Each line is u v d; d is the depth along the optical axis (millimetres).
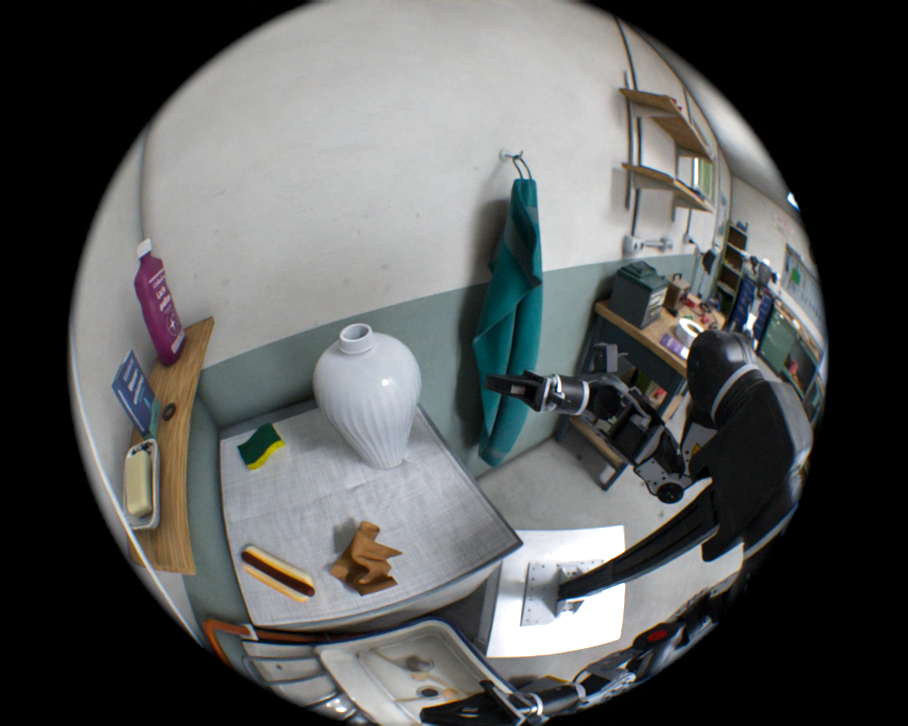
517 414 897
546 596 549
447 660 376
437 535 416
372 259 575
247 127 274
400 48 293
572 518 1174
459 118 464
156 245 280
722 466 168
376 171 469
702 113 754
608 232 899
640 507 1142
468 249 675
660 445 350
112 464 103
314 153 387
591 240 874
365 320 646
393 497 472
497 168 579
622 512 1146
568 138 598
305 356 612
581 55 392
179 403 241
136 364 182
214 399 523
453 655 391
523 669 537
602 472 1366
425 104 415
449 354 833
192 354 322
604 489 1269
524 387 400
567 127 573
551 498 1280
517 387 400
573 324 1079
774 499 68
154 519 102
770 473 84
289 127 325
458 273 700
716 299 3153
